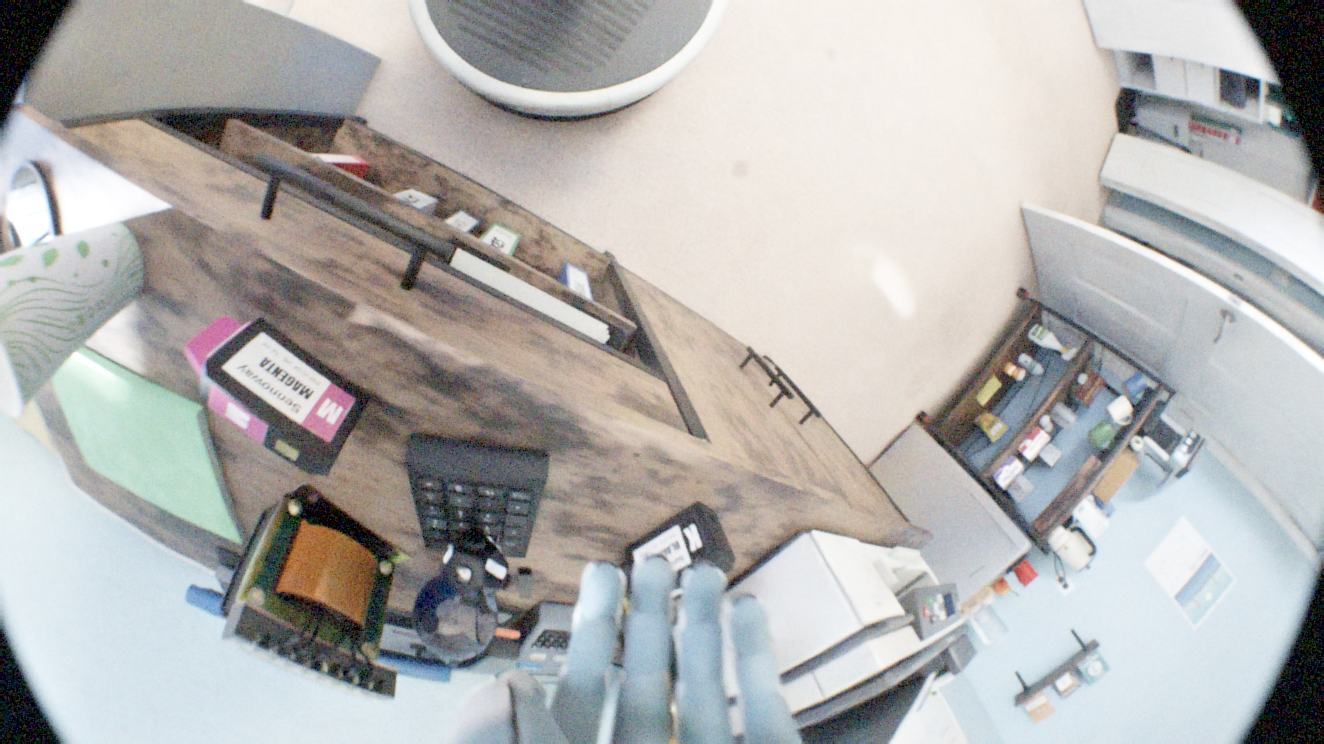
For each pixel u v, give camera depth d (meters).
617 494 0.271
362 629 0.192
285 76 0.297
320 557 0.184
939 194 0.973
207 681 0.153
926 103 0.789
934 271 1.147
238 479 0.186
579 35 0.426
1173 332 0.601
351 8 0.415
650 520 0.299
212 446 0.164
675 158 0.798
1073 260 0.973
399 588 0.294
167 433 0.138
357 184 0.333
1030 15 0.578
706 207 0.881
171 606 0.171
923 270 1.133
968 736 0.748
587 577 0.110
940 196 0.978
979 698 1.008
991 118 0.830
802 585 0.332
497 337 0.260
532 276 0.455
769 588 0.360
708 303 1.034
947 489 1.310
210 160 0.154
